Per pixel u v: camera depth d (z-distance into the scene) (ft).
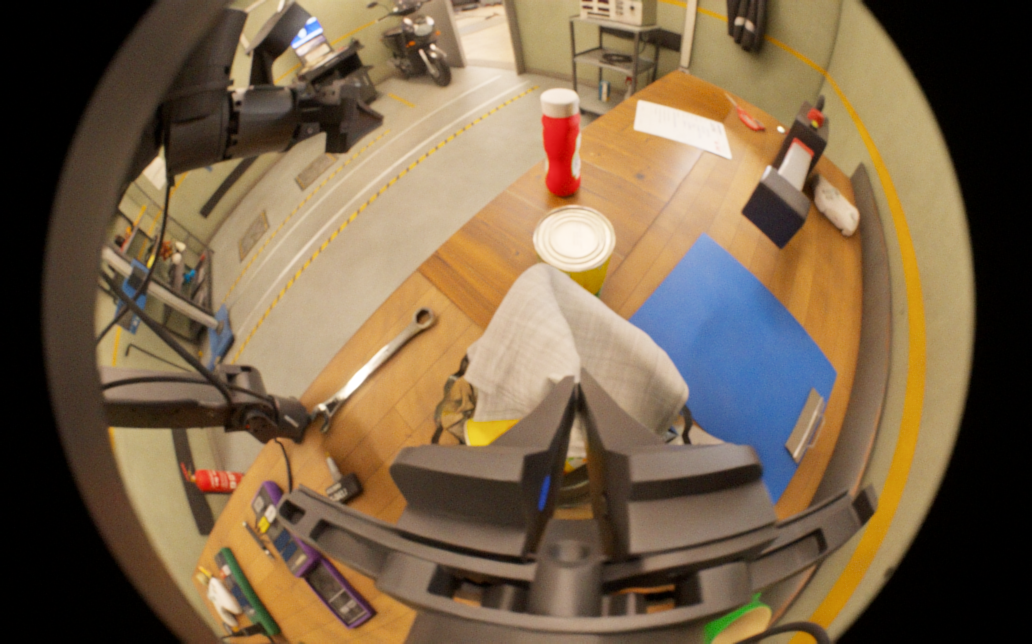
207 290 6.142
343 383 1.129
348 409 1.075
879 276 0.623
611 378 0.588
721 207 1.182
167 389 0.442
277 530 0.767
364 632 0.590
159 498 1.440
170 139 0.193
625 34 4.712
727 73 3.757
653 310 1.030
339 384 1.131
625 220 1.220
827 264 0.924
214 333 5.300
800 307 0.892
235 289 6.221
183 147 0.236
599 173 1.369
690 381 0.895
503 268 1.216
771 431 0.730
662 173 1.314
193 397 0.529
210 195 7.413
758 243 1.064
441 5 6.557
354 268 5.360
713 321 0.963
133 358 2.545
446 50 8.826
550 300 0.513
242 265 6.618
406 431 1.005
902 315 0.392
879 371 0.465
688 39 3.686
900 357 0.353
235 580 0.573
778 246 0.833
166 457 2.305
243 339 5.299
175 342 0.271
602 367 0.601
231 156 0.390
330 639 0.535
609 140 1.481
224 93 0.267
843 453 0.496
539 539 0.211
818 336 0.813
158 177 4.477
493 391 0.543
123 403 0.221
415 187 6.054
